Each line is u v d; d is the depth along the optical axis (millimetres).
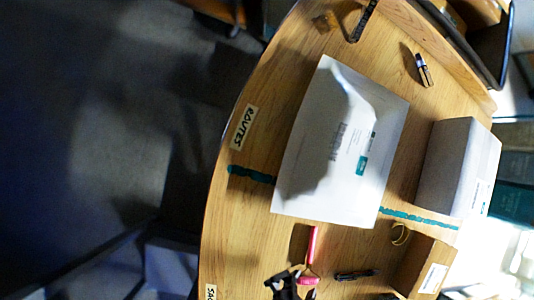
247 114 291
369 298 553
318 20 314
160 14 417
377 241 530
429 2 397
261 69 284
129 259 544
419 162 564
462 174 469
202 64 649
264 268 361
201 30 581
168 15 444
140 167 556
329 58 329
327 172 349
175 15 466
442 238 701
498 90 675
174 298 722
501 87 674
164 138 619
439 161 522
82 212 365
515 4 1579
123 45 357
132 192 542
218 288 301
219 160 277
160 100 559
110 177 453
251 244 339
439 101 565
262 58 278
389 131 435
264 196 342
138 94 475
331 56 356
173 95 598
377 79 433
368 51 401
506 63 684
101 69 322
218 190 285
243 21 586
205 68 666
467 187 492
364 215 447
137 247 576
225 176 289
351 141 364
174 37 506
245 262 334
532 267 3713
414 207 586
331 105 339
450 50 463
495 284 3373
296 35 301
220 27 637
